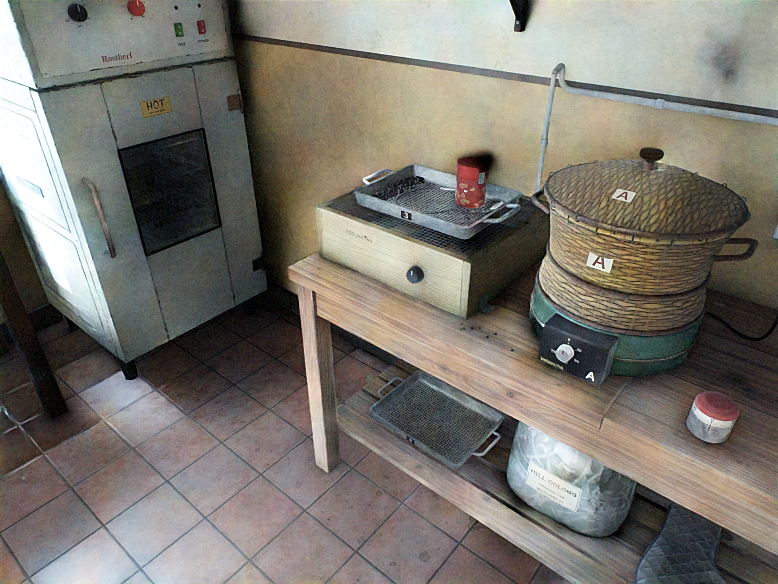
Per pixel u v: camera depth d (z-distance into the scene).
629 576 1.267
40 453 1.799
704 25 1.074
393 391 1.739
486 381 1.116
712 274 1.255
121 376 2.115
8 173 1.929
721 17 1.052
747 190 1.142
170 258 1.951
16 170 1.857
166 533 1.554
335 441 1.692
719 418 0.852
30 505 1.633
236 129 1.977
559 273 1.013
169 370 2.143
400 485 1.686
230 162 2.005
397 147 1.699
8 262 2.185
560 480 1.275
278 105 1.975
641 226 0.854
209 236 2.045
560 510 1.327
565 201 0.937
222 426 1.895
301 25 1.748
